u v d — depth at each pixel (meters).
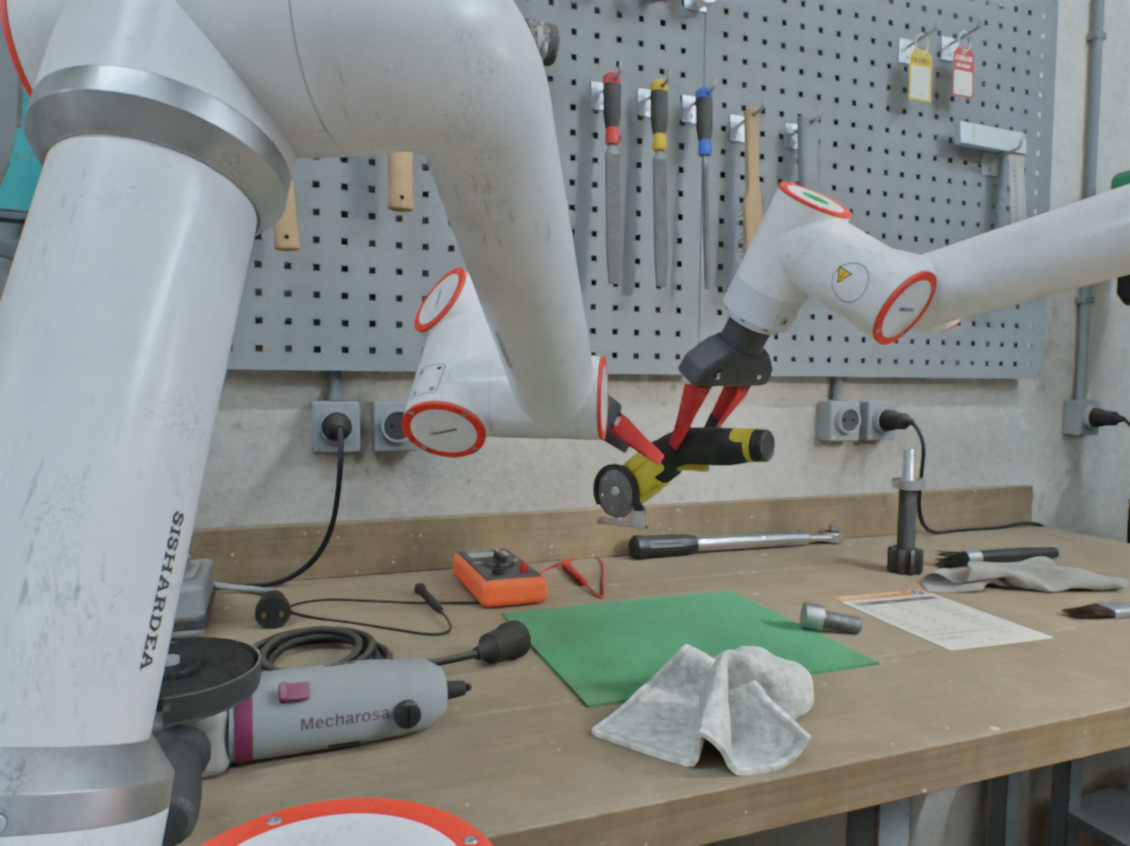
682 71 1.246
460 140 0.385
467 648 0.833
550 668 0.778
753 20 1.286
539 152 0.420
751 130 1.249
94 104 0.319
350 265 1.088
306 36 0.334
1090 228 0.667
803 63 1.324
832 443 1.451
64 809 0.254
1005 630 0.907
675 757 0.589
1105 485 1.717
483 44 0.357
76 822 0.256
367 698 0.595
